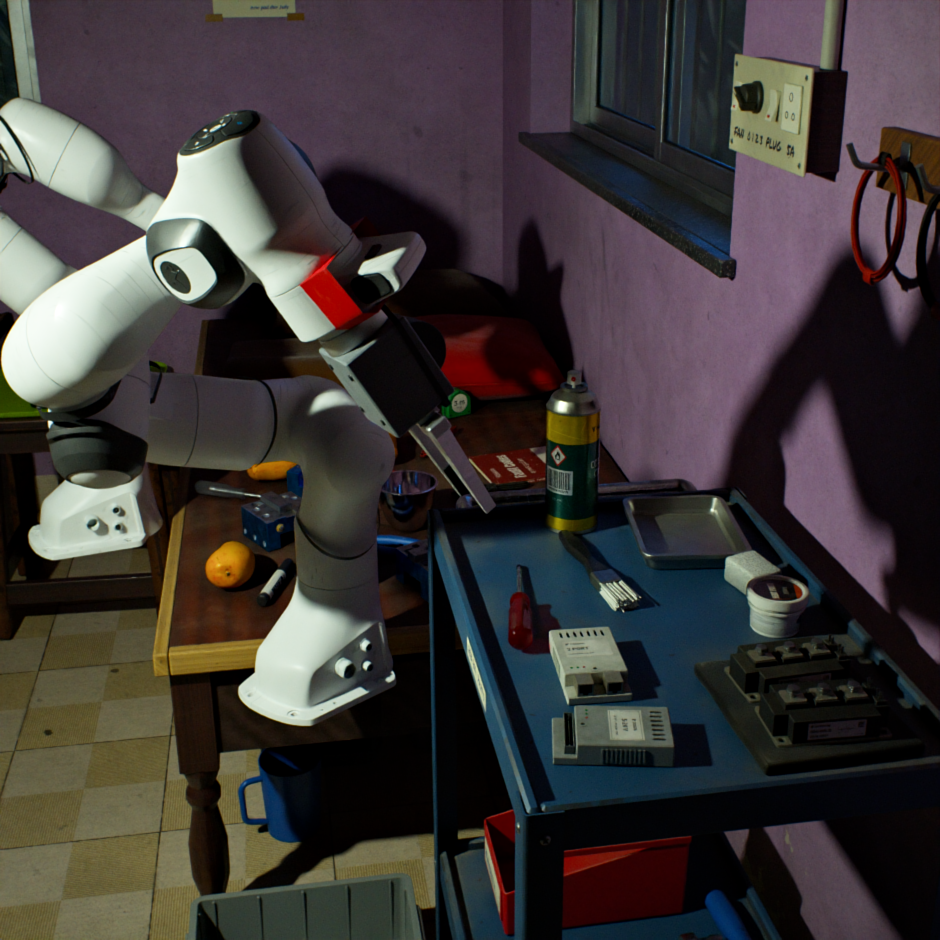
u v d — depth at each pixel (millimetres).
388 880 1948
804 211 1528
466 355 2726
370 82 3327
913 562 1315
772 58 1574
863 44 1352
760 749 1079
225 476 2397
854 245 1303
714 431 1896
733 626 1302
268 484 2359
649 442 2237
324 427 1532
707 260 1807
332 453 1511
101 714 2599
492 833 1690
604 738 1079
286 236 988
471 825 2257
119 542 2100
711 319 1878
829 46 1395
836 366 1467
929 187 1103
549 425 1480
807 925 1659
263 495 2144
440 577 1588
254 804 2318
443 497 2296
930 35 1216
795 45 1523
